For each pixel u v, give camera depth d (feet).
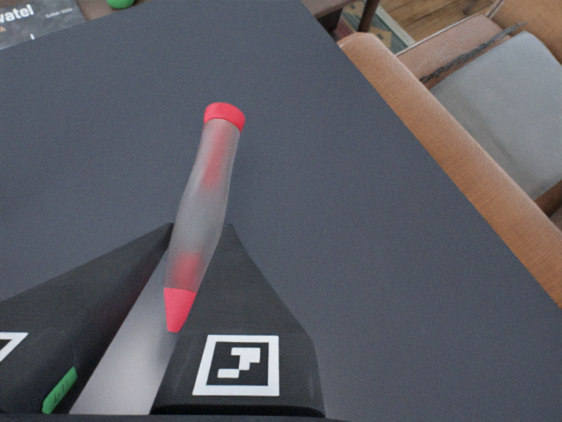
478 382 0.890
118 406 0.771
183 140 1.030
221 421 0.195
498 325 0.952
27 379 0.250
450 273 0.988
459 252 1.016
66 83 1.048
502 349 0.929
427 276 0.976
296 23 1.261
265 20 1.246
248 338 0.286
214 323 0.306
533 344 0.945
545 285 1.531
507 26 3.007
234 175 1.011
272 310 0.329
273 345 0.279
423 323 0.927
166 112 1.057
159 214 0.940
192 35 1.178
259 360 0.263
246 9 1.253
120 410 0.769
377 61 1.848
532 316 0.974
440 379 0.881
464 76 2.340
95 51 1.103
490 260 1.019
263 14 1.255
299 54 1.209
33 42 1.085
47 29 2.236
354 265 0.960
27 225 0.885
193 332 0.295
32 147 0.961
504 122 2.239
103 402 0.770
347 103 1.159
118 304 0.386
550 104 2.346
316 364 0.273
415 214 1.042
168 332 0.838
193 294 0.523
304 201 1.010
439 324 0.931
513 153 2.175
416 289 0.958
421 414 0.846
